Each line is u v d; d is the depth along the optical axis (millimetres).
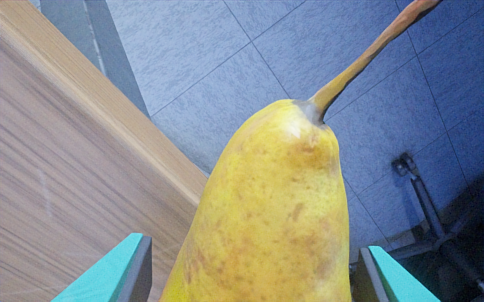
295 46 1080
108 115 146
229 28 1003
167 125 1086
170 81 1027
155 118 1066
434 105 1332
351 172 1374
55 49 139
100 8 486
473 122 1427
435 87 1295
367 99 1239
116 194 160
